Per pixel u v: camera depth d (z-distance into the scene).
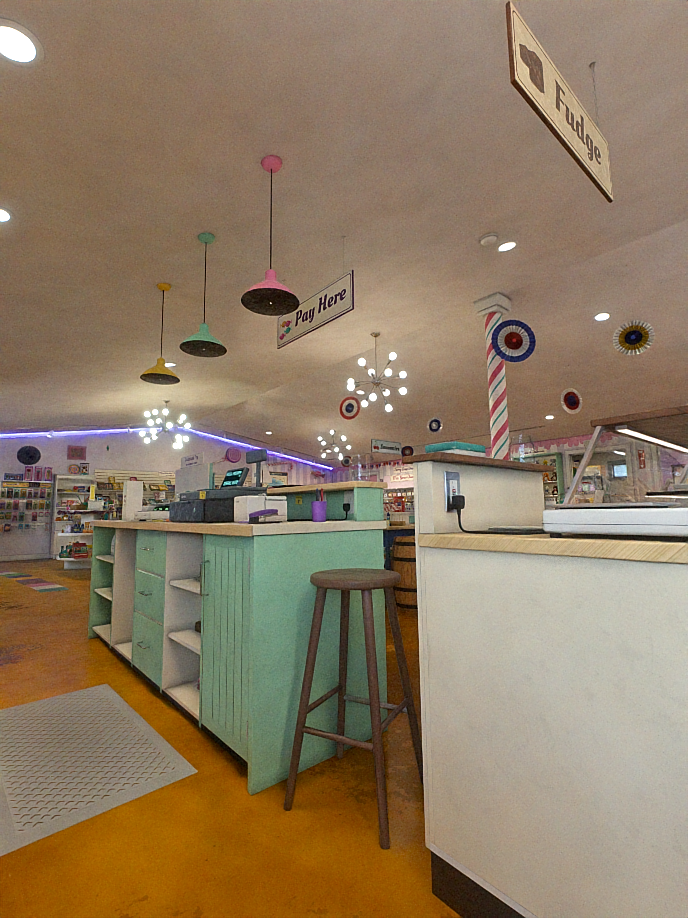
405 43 1.818
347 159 2.461
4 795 1.510
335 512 2.301
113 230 2.829
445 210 3.112
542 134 2.469
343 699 1.716
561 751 0.903
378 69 1.922
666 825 0.766
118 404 8.217
